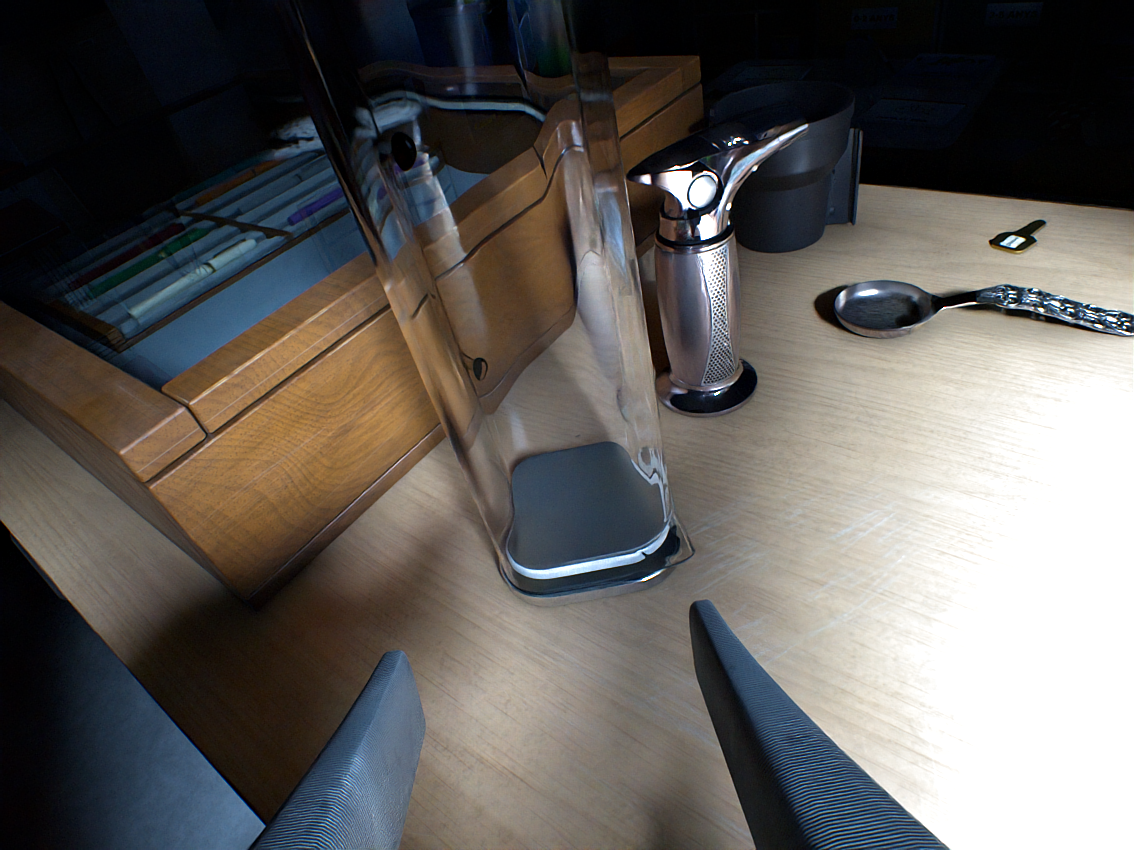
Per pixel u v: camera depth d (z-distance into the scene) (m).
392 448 0.395
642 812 0.246
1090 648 0.257
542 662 0.300
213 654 0.338
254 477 0.329
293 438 0.340
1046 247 0.455
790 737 0.064
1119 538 0.288
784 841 0.055
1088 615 0.266
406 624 0.329
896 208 0.532
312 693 0.310
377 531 0.380
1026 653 0.260
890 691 0.261
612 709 0.278
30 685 1.523
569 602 0.317
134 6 2.091
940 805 0.229
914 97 1.723
